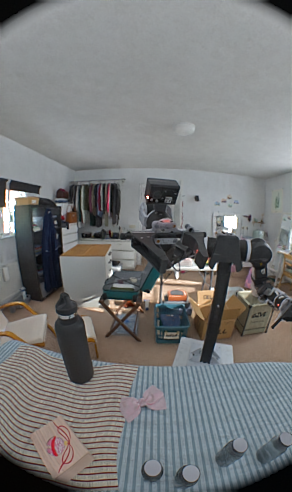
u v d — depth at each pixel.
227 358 0.772
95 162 3.175
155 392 0.295
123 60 0.758
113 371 0.362
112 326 1.574
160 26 0.492
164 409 0.258
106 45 0.614
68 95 1.065
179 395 0.295
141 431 0.206
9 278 1.707
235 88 0.946
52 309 1.884
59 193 2.908
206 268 1.780
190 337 1.550
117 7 0.362
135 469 0.128
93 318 1.823
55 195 3.006
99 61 0.744
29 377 0.283
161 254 0.226
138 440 0.186
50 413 0.209
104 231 3.888
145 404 0.261
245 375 0.327
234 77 0.827
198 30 0.496
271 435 0.153
